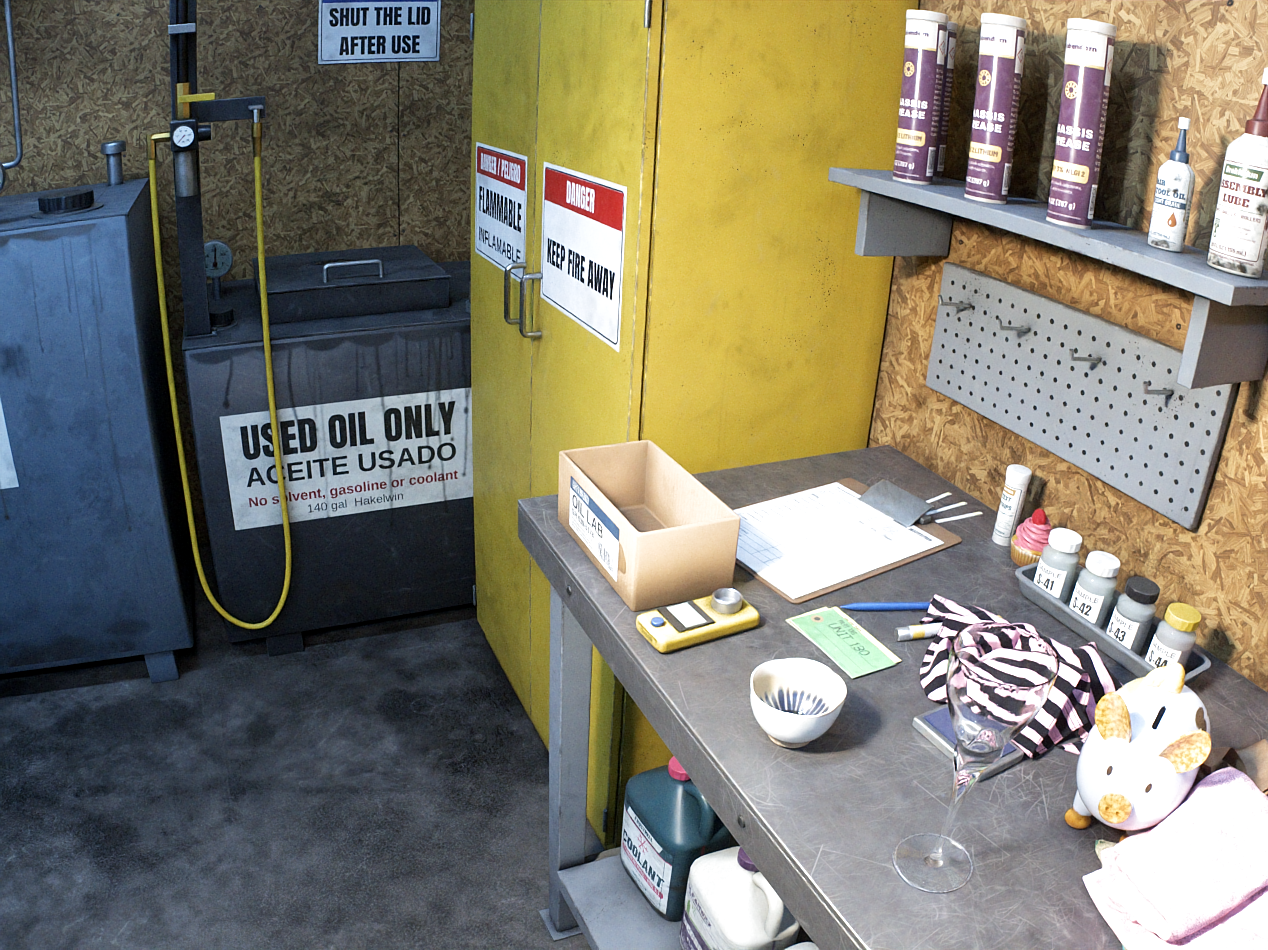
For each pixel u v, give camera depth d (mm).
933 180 1227
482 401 2118
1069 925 626
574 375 1556
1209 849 595
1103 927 620
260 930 1548
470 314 2238
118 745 1968
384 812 1884
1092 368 1092
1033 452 1240
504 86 1703
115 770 1889
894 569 1151
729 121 1238
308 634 2467
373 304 2209
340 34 2396
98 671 2214
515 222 1738
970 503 1337
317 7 2338
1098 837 715
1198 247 931
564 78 1424
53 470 1877
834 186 1350
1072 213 920
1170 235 851
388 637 2483
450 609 2629
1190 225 935
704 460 1459
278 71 2373
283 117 2436
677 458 1436
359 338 2109
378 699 2237
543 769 2048
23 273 1684
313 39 2374
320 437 2168
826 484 1368
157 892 1590
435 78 2567
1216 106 866
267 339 1997
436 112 2613
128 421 1915
